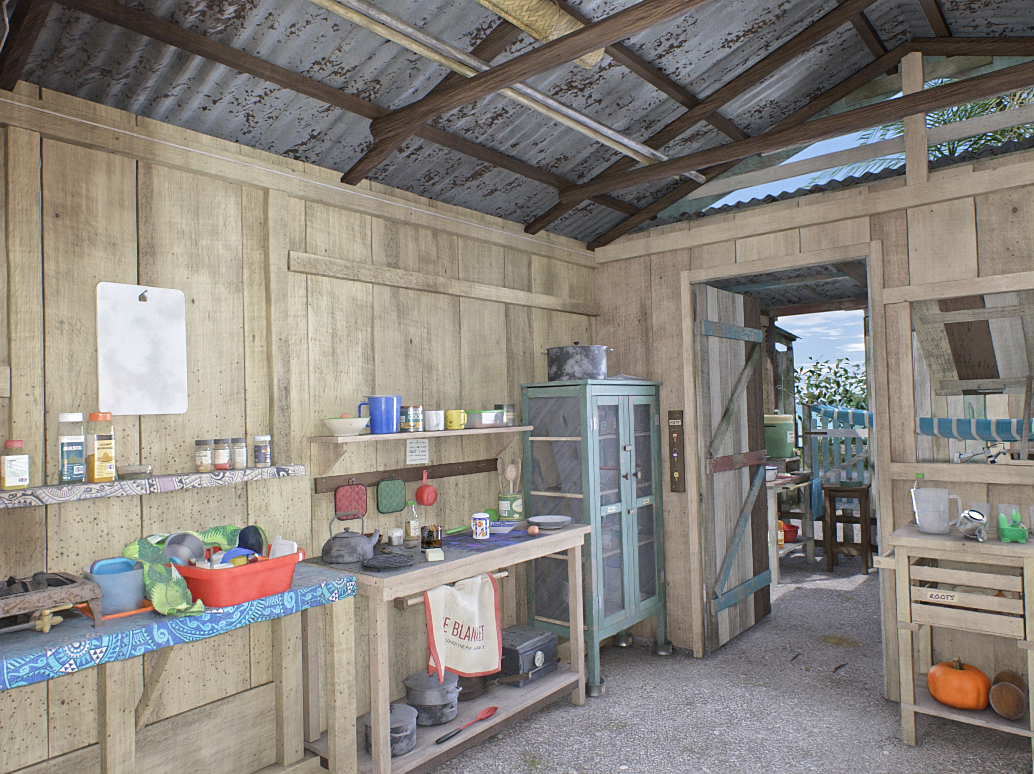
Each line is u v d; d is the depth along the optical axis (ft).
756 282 18.800
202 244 8.098
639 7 6.315
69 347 7.018
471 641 8.495
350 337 9.641
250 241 8.554
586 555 11.347
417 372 10.551
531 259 12.794
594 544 11.358
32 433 6.634
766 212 12.028
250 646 8.366
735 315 14.193
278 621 8.464
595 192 11.421
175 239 7.864
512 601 11.768
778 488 17.947
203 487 8.000
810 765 8.858
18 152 6.636
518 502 11.472
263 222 8.698
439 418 10.210
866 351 23.888
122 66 7.192
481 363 11.646
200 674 7.892
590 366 11.824
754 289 18.826
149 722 7.458
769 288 19.534
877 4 9.804
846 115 8.922
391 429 9.423
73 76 7.173
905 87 10.523
